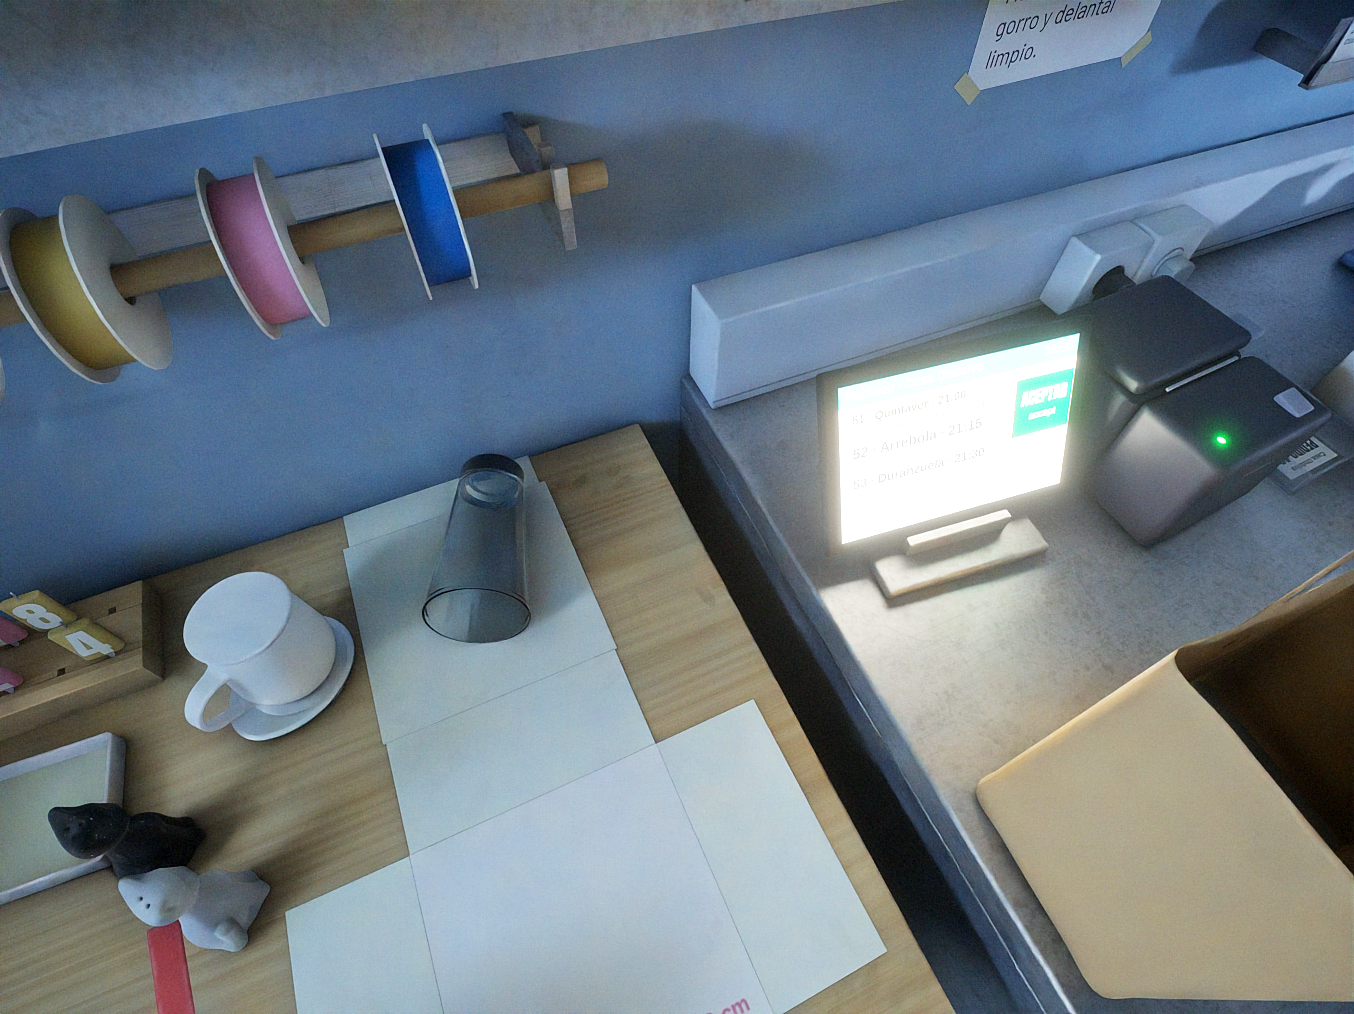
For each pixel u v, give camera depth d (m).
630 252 0.591
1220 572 0.595
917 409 0.530
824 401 0.505
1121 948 0.379
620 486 0.703
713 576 0.643
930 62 0.567
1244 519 0.628
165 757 0.540
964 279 0.703
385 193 0.466
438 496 0.691
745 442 0.675
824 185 0.621
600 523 0.676
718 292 0.629
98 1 0.339
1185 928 0.328
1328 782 0.465
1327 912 0.255
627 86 0.482
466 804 0.522
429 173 0.345
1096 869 0.380
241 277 0.329
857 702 0.568
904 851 0.578
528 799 0.524
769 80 0.522
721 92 0.514
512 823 0.514
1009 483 0.589
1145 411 0.554
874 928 0.477
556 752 0.545
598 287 0.605
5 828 0.502
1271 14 0.684
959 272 0.691
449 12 0.406
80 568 0.603
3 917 0.473
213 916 0.438
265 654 0.491
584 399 0.706
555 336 0.628
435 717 0.560
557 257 0.565
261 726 0.546
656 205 0.566
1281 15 0.690
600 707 0.567
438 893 0.486
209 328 0.490
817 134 0.577
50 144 0.374
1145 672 0.312
